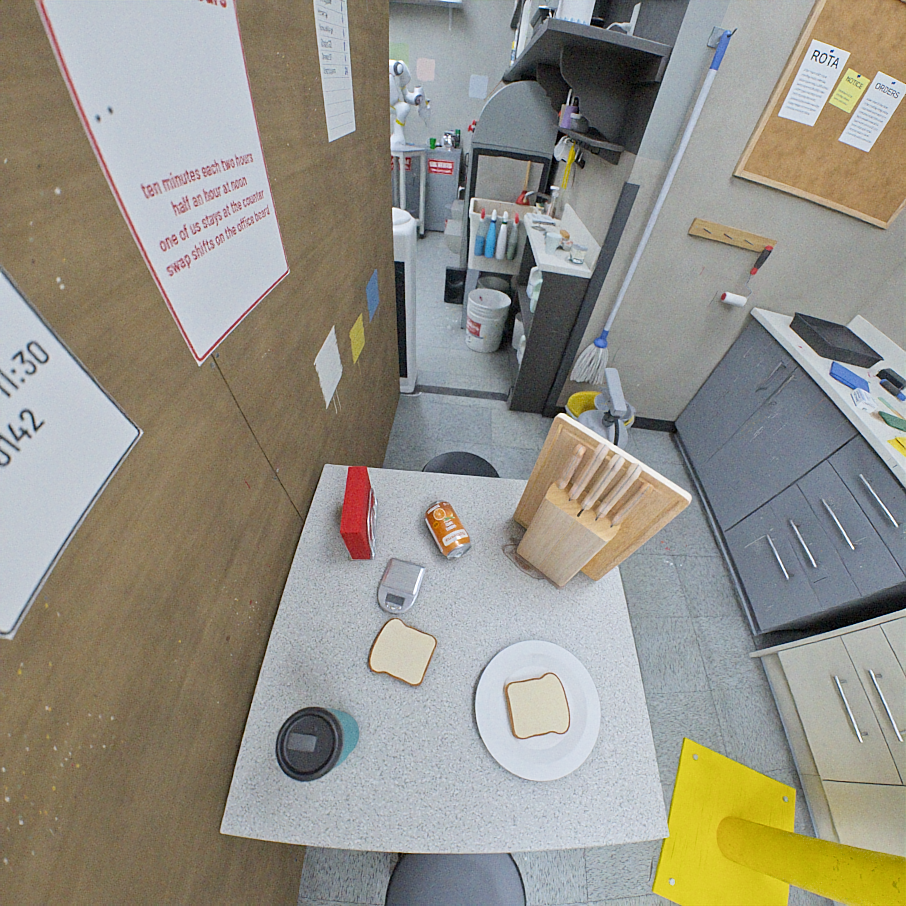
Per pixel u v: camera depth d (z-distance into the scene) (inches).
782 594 47.63
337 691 20.82
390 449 71.27
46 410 8.43
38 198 7.12
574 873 33.32
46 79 6.31
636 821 17.63
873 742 31.04
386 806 17.27
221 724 18.13
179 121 11.07
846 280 50.70
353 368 41.17
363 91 29.45
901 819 25.98
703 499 71.55
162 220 11.53
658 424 82.54
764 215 44.95
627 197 45.22
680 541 64.57
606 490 21.02
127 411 11.48
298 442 27.85
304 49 18.17
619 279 55.46
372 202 39.04
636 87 40.93
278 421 24.03
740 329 60.72
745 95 34.24
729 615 55.74
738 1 27.47
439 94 128.21
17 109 5.92
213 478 17.22
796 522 46.92
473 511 30.62
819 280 51.44
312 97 20.63
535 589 26.72
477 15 106.79
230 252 16.04
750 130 37.05
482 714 20.46
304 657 21.81
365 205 36.63
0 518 7.31
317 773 13.21
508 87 69.64
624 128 44.85
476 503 31.17
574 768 18.86
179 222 12.39
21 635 7.80
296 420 27.04
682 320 60.48
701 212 45.89
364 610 24.32
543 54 48.82
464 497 31.43
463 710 20.99
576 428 19.85
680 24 30.15
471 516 30.28
